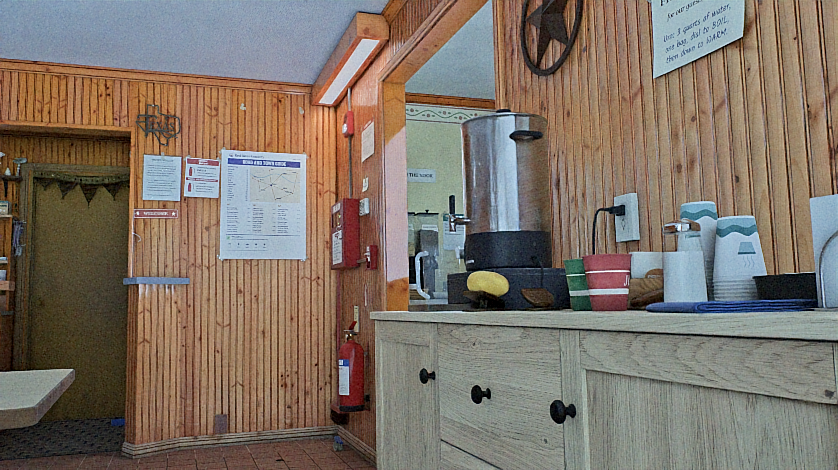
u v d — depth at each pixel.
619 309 1.128
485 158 1.767
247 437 4.536
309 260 4.807
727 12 1.423
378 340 2.002
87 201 5.769
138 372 4.243
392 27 3.689
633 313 0.890
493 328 1.277
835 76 1.190
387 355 1.942
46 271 5.715
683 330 0.782
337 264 4.391
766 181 1.326
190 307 4.519
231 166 4.699
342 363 3.972
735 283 1.139
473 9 2.906
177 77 4.623
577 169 1.956
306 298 4.772
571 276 1.256
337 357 4.621
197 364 4.495
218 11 3.669
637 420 0.889
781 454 0.677
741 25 1.380
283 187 4.797
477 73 4.747
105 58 4.314
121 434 4.987
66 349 5.702
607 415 0.950
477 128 1.789
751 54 1.366
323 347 4.774
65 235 5.791
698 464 0.784
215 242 4.615
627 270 1.135
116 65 4.441
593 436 0.981
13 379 1.454
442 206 5.178
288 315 4.719
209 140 4.673
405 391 1.786
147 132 4.531
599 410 0.968
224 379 4.539
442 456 1.510
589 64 1.906
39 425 5.465
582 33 1.942
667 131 1.597
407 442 1.764
